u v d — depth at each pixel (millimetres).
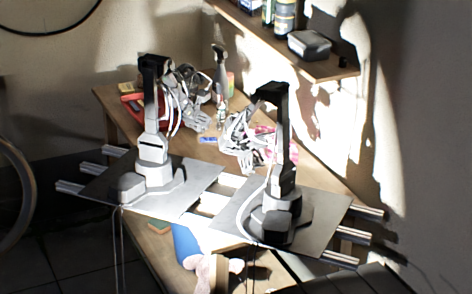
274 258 3346
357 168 2729
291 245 2392
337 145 2825
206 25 3756
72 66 3615
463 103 2156
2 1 3351
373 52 2502
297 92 3029
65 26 3516
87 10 3526
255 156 2735
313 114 2945
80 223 3904
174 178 2712
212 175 2752
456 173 2241
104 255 3675
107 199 2595
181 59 3844
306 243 2403
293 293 2505
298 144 3046
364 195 2721
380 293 2516
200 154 2959
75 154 3829
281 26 2793
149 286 3479
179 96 2751
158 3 3658
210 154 2961
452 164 2250
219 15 3587
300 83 2992
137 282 3503
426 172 2369
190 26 3784
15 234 3109
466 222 2245
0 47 3435
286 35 2807
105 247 3730
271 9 2882
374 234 2712
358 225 2800
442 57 2200
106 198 2608
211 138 3072
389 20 2393
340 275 2592
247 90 3461
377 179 2625
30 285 3478
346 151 2775
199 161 2839
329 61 2650
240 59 3466
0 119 3584
